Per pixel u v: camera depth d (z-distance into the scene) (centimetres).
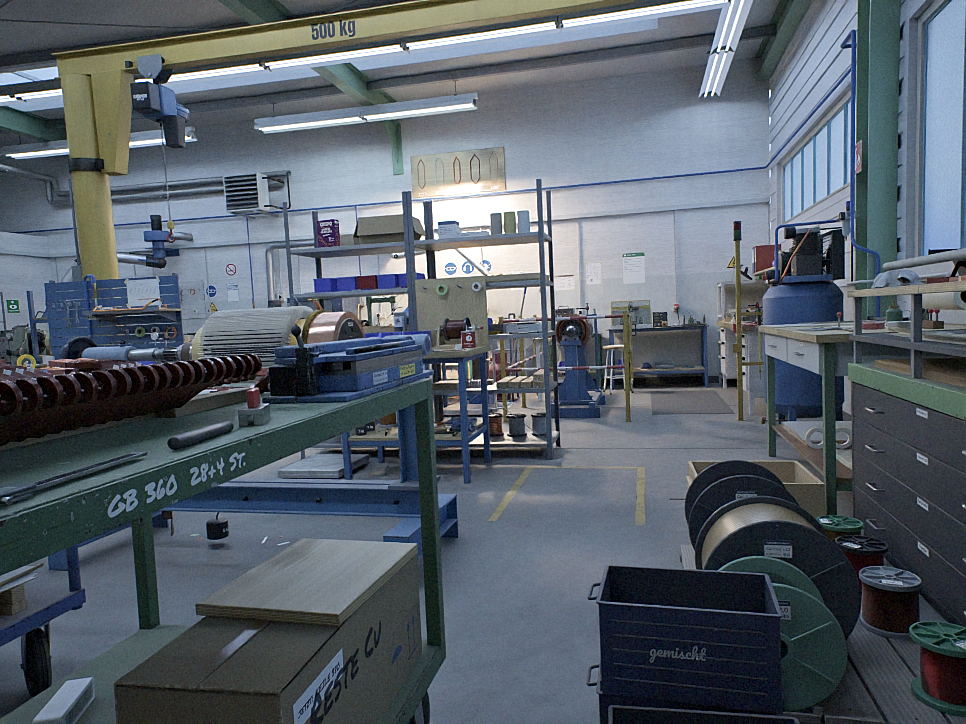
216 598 126.1
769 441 466.0
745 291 904.2
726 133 893.0
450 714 182.3
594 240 942.1
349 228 1021.1
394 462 505.1
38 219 1140.7
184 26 712.7
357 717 122.7
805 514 209.1
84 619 256.4
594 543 308.9
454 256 988.6
